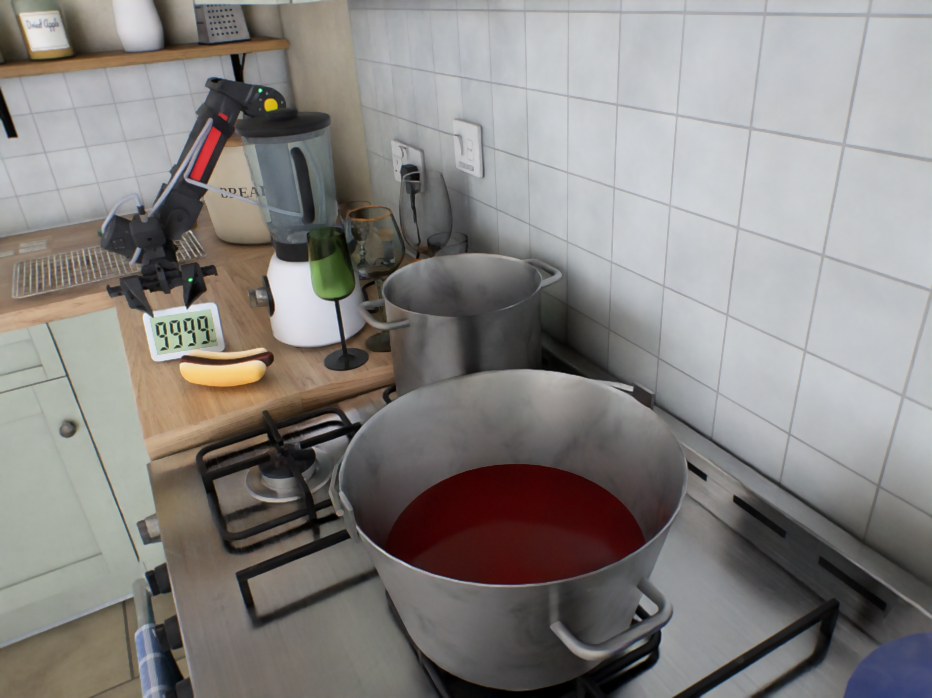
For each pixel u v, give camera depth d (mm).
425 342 892
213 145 1204
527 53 962
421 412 724
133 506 1753
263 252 1646
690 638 674
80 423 1610
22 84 1775
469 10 1065
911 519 633
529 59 961
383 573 561
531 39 945
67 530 1704
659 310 863
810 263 653
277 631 712
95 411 1616
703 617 695
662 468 635
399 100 1392
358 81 1564
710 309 785
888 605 635
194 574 789
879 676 474
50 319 1458
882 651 494
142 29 1708
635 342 924
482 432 759
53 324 1501
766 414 754
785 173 650
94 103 1865
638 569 528
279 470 908
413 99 1332
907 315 583
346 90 1677
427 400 726
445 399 736
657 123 779
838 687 620
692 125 734
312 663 676
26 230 1905
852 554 664
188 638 711
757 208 689
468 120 1163
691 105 728
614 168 865
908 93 534
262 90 1201
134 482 1730
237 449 999
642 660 656
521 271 1015
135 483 1732
